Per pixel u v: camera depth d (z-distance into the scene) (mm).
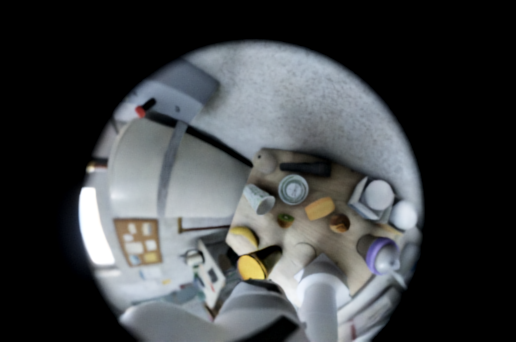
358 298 125
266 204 342
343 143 120
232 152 590
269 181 339
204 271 983
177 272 969
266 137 266
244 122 214
